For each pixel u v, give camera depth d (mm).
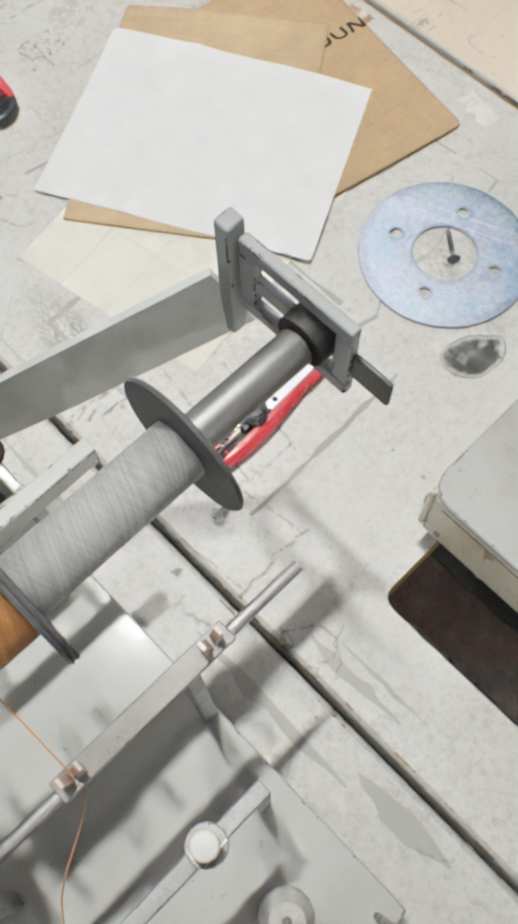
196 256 852
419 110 910
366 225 859
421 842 659
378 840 660
